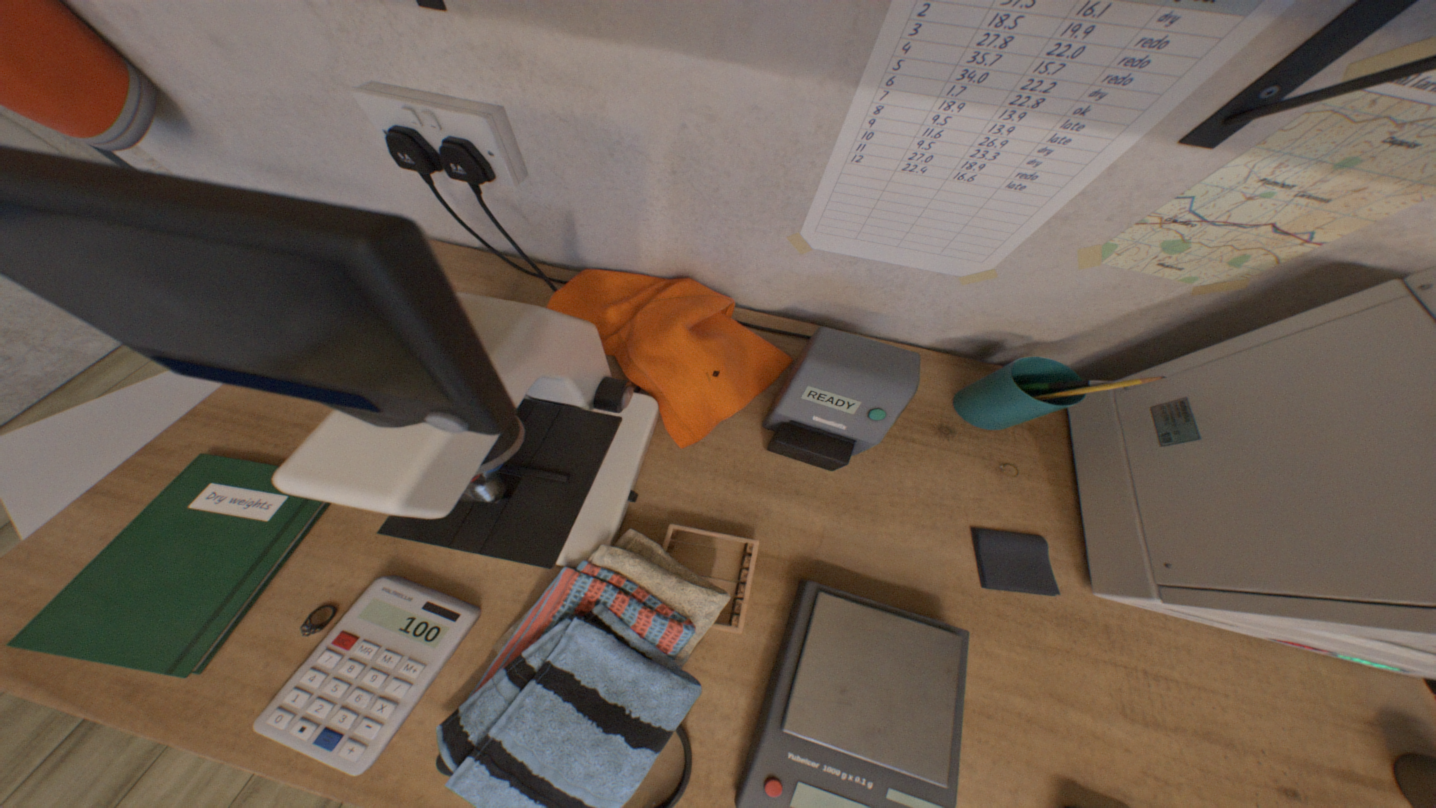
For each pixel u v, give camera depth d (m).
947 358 0.569
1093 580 0.408
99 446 0.610
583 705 0.303
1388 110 0.256
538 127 0.418
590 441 0.327
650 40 0.321
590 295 0.566
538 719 0.300
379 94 0.399
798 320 0.617
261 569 0.364
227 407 0.457
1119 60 0.265
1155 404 0.419
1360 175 0.290
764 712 0.329
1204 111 0.279
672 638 0.328
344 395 0.134
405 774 0.308
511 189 0.510
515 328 0.206
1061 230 0.383
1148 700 0.367
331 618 0.353
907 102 0.316
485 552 0.278
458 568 0.386
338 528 0.397
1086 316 0.472
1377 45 0.233
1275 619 0.290
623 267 0.602
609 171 0.447
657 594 0.345
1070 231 0.381
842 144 0.358
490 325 0.205
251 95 0.472
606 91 0.367
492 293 0.576
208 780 0.792
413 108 0.400
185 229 0.078
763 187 0.418
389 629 0.342
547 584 0.384
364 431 0.170
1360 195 0.300
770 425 0.469
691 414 0.458
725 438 0.479
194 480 0.401
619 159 0.430
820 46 0.298
